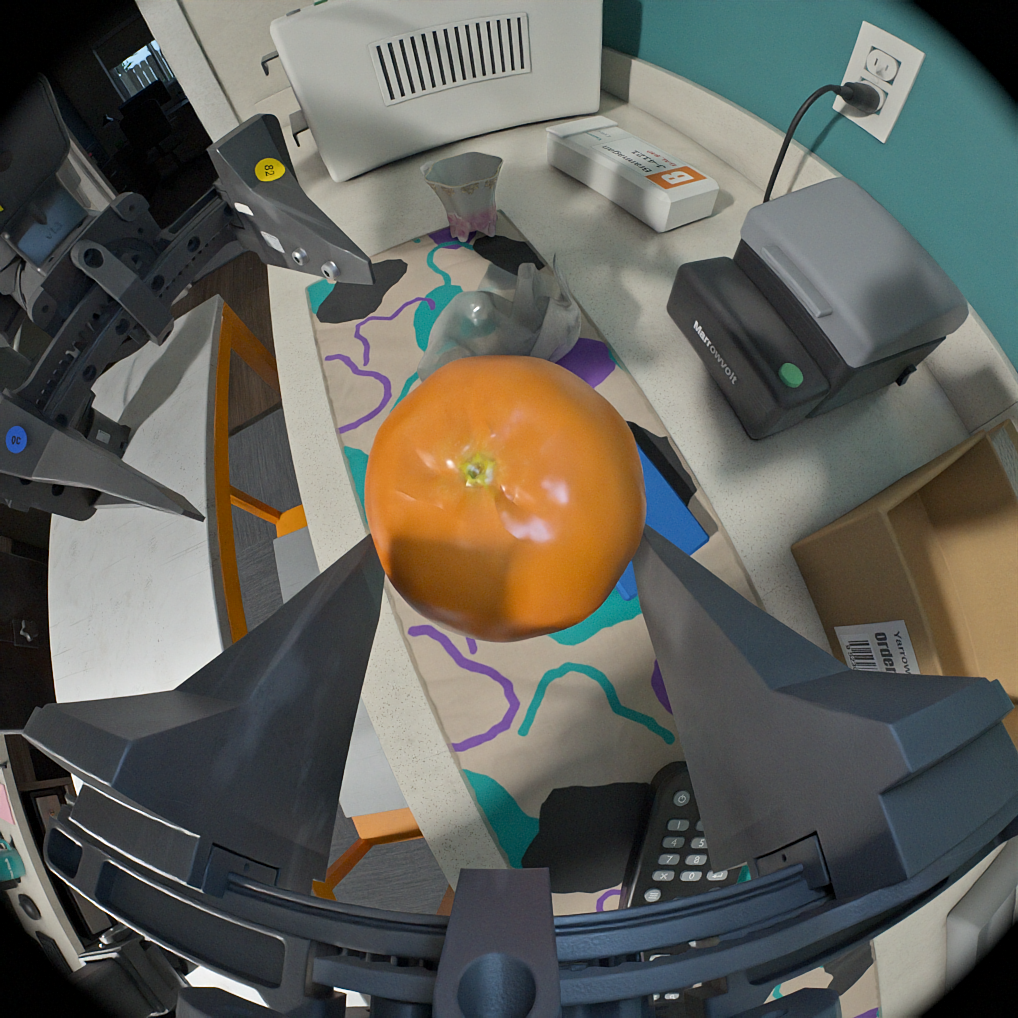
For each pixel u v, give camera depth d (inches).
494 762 8.43
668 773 7.40
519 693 8.88
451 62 11.63
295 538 34.89
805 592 8.98
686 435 10.46
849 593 7.38
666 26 11.35
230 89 16.16
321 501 10.70
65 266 2.71
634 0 11.14
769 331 8.69
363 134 13.59
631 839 7.60
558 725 8.60
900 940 4.76
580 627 9.22
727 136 13.49
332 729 2.87
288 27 7.28
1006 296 6.28
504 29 10.56
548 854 7.64
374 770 28.56
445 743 8.68
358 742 29.32
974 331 7.90
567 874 7.44
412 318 12.32
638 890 6.31
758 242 8.37
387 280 13.03
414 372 11.64
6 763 14.15
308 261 4.58
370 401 11.47
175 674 11.01
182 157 104.06
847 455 9.93
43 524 40.48
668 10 10.33
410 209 14.45
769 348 8.54
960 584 7.96
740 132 12.67
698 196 11.67
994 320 7.21
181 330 16.06
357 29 8.64
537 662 9.06
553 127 13.00
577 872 7.44
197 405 14.28
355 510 10.54
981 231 5.98
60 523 13.51
